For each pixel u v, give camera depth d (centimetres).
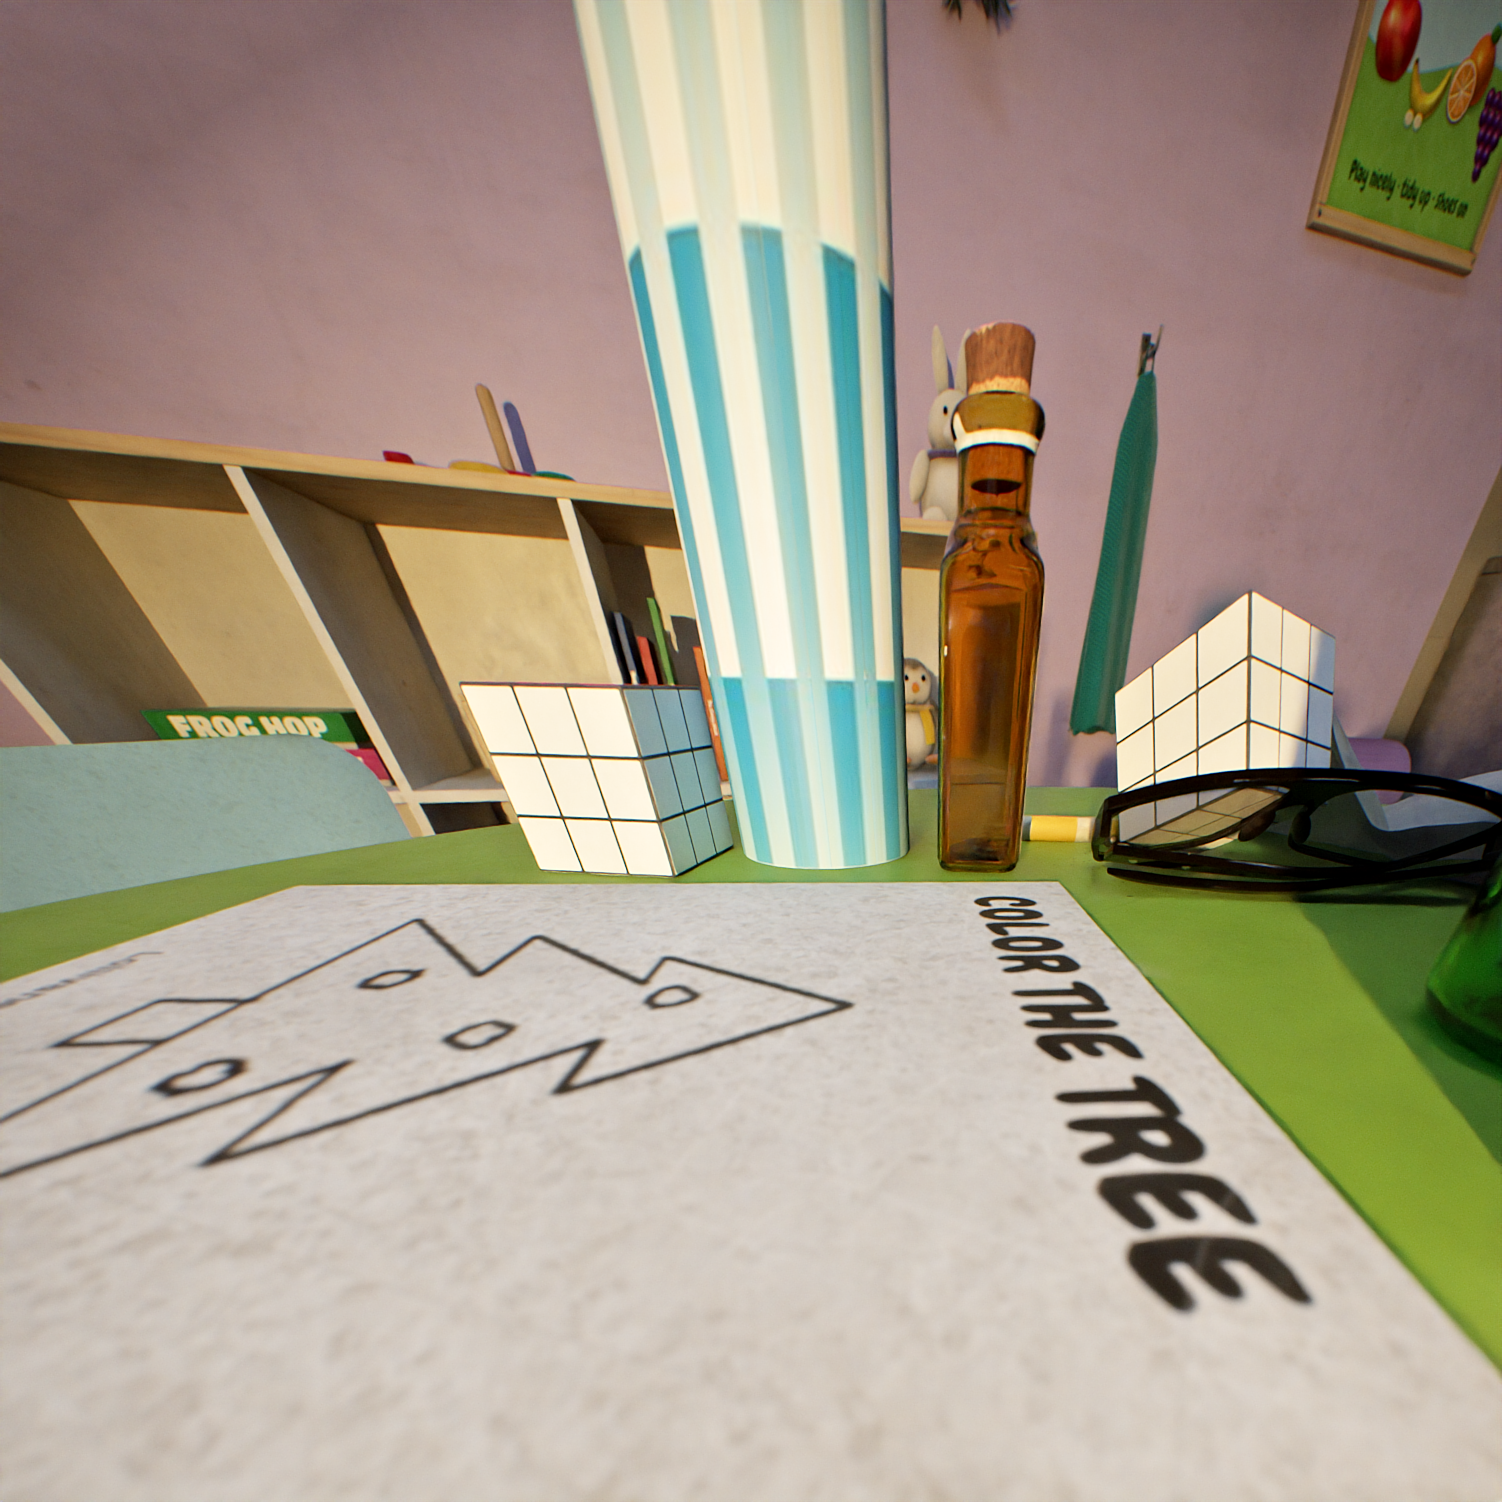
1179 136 98.1
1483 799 18.0
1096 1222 7.6
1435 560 155.3
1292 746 19.7
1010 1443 5.3
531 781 19.4
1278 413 125.4
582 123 81.1
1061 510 124.0
